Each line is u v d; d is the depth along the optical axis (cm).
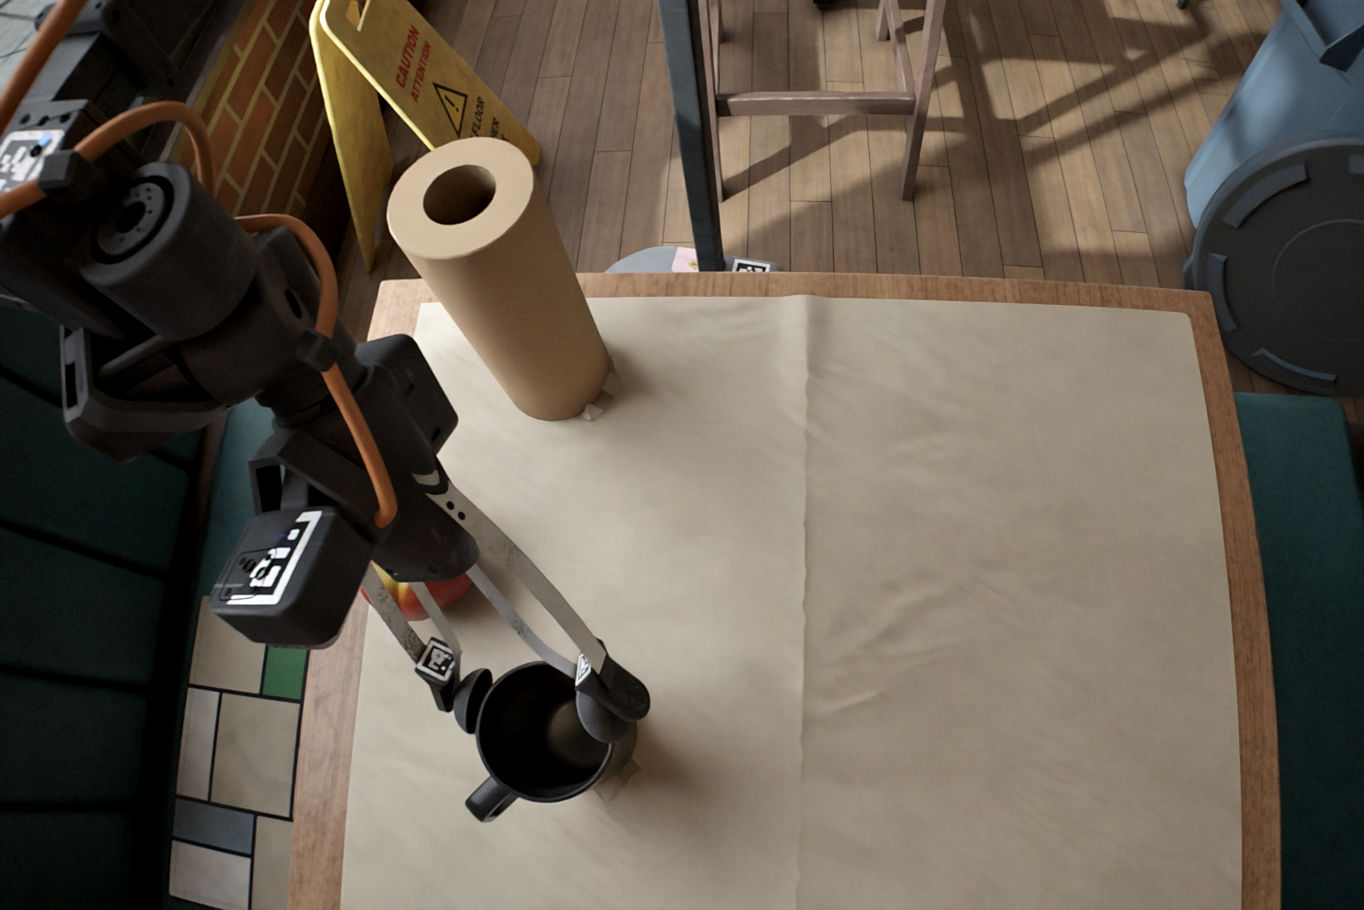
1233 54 166.5
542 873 49.2
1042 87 163.4
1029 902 46.6
